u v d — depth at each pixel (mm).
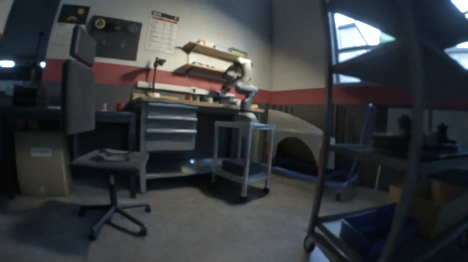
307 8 2632
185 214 1344
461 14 367
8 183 825
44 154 1109
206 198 1691
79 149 1695
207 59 2558
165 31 2166
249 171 1774
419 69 335
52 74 1453
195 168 2108
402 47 407
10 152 966
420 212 587
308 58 2699
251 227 1210
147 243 915
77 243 734
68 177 1391
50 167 1141
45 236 672
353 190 1867
